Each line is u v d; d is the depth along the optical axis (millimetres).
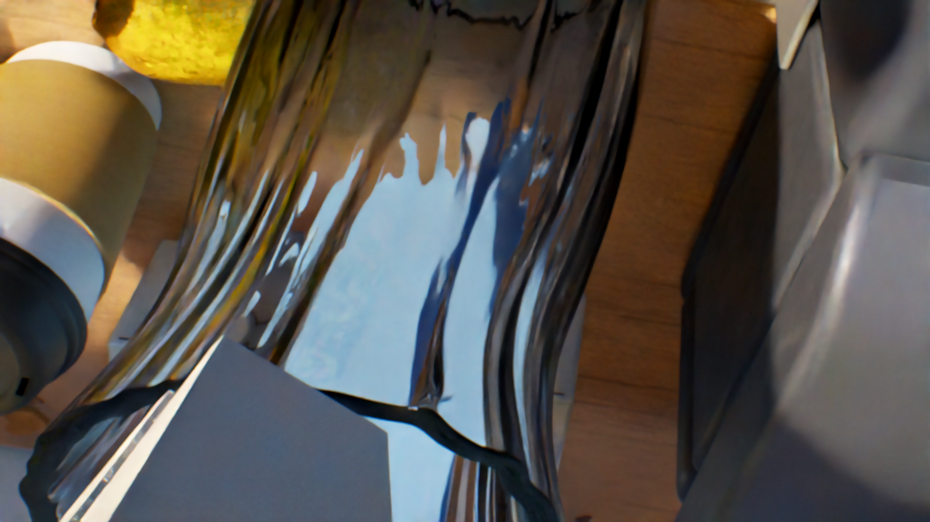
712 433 318
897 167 249
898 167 249
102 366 470
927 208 246
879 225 246
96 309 450
